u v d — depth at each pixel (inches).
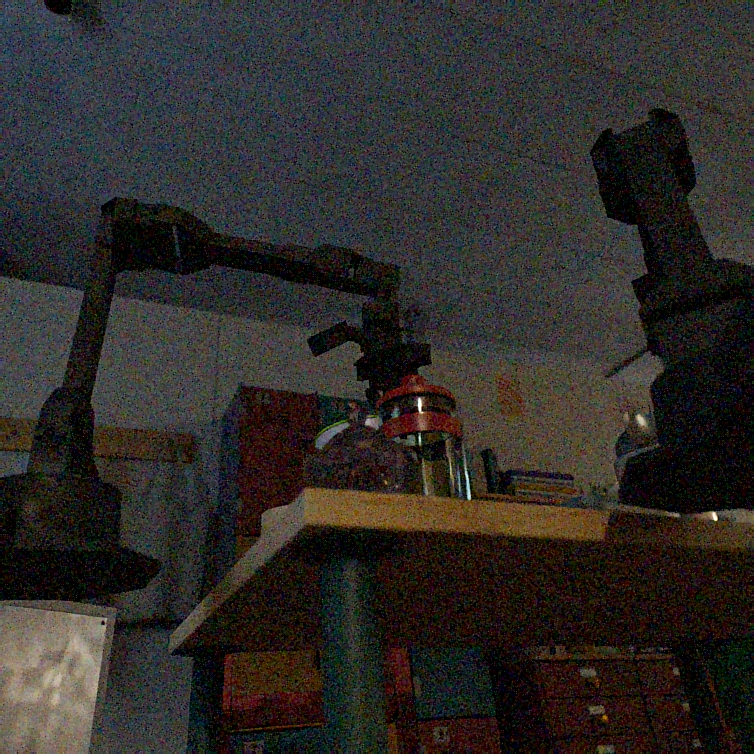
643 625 40.23
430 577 24.64
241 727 44.69
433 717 83.00
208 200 105.30
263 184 103.05
